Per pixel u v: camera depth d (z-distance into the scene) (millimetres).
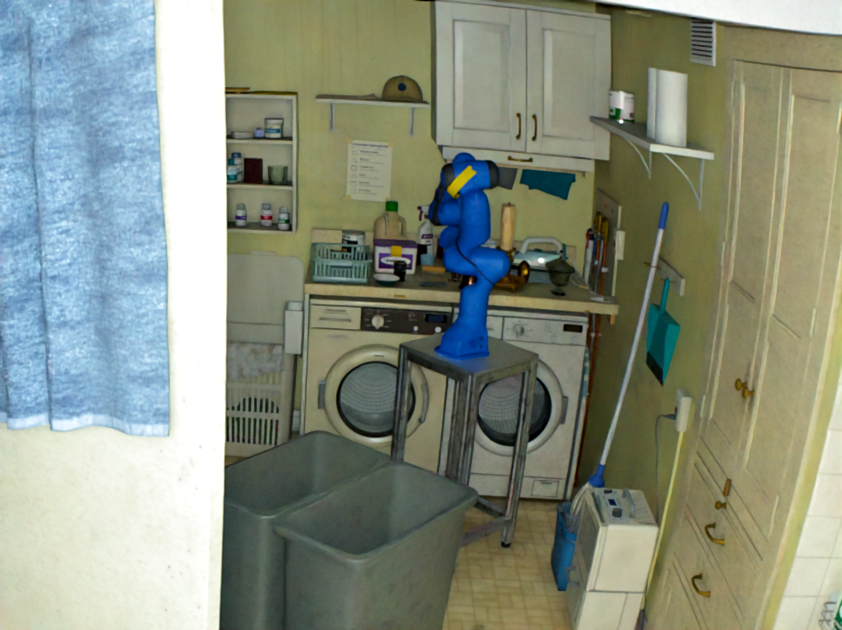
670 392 2980
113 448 1672
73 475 1770
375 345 4102
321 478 2795
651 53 3048
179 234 1435
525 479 4109
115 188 1474
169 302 1488
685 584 2605
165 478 1600
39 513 1876
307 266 4673
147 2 1330
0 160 1612
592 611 3033
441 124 3962
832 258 1690
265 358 4487
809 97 1761
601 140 3766
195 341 1472
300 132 4452
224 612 2565
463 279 3926
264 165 4550
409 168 4368
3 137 1600
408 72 4207
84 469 1743
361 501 2498
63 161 1543
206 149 1353
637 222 3410
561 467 4039
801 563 1845
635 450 3382
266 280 4712
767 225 2064
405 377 3679
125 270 1504
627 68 3400
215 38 1303
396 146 4349
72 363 1648
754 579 2054
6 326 1708
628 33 3326
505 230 3858
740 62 2155
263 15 4296
